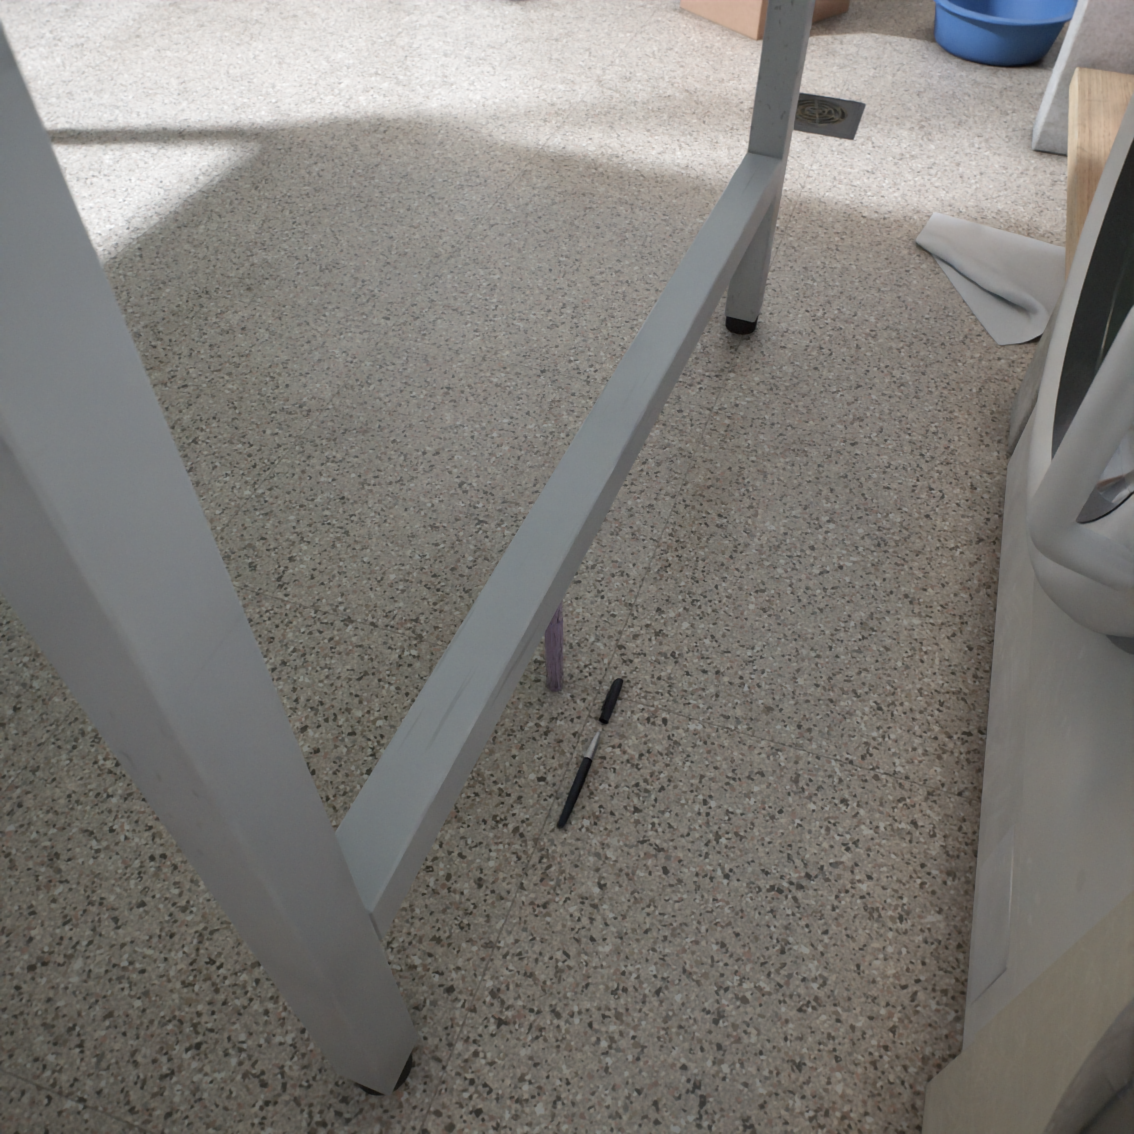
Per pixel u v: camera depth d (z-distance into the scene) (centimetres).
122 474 22.0
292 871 36.5
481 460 99.6
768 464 100.4
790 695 81.3
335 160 141.8
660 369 74.7
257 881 34.9
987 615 87.8
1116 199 63.9
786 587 89.3
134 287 118.5
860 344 115.0
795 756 77.4
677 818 73.5
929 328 117.6
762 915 68.7
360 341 112.6
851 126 153.1
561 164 143.0
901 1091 61.4
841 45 176.7
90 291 19.6
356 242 126.9
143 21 174.7
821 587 89.4
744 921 68.4
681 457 100.8
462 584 88.4
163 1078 60.7
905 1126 60.1
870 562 91.7
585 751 77.2
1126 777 46.5
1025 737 66.1
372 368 109.2
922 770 76.9
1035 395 96.4
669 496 96.9
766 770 76.5
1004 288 120.7
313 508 94.3
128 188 134.6
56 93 153.9
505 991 64.8
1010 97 163.5
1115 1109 24.4
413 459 99.4
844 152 148.2
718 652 84.1
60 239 18.6
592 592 88.2
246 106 152.8
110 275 120.1
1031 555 57.7
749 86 163.4
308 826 36.7
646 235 130.2
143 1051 61.7
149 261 122.5
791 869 71.1
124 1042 62.0
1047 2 177.4
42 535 21.2
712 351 113.2
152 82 157.7
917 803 75.0
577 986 65.1
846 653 84.4
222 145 143.8
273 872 35.0
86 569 21.8
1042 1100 41.0
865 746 78.2
